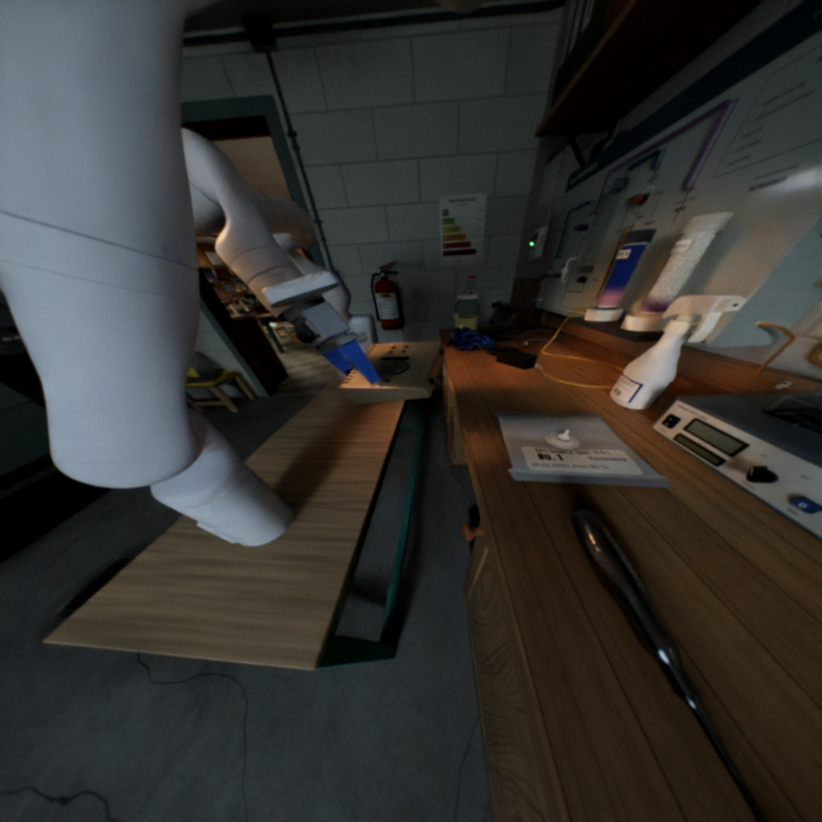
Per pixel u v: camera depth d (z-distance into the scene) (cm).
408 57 100.1
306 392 239.0
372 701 59.9
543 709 13.3
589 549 19.0
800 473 21.3
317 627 28.8
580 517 21.0
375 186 128.0
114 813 48.5
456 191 129.1
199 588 33.2
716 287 39.0
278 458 57.9
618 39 44.9
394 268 155.4
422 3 90.7
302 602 31.1
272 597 31.8
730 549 20.3
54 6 10.0
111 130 12.3
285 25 95.2
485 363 67.7
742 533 21.4
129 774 52.4
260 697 61.4
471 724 56.1
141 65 12.0
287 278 28.2
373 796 48.8
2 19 9.7
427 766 51.5
